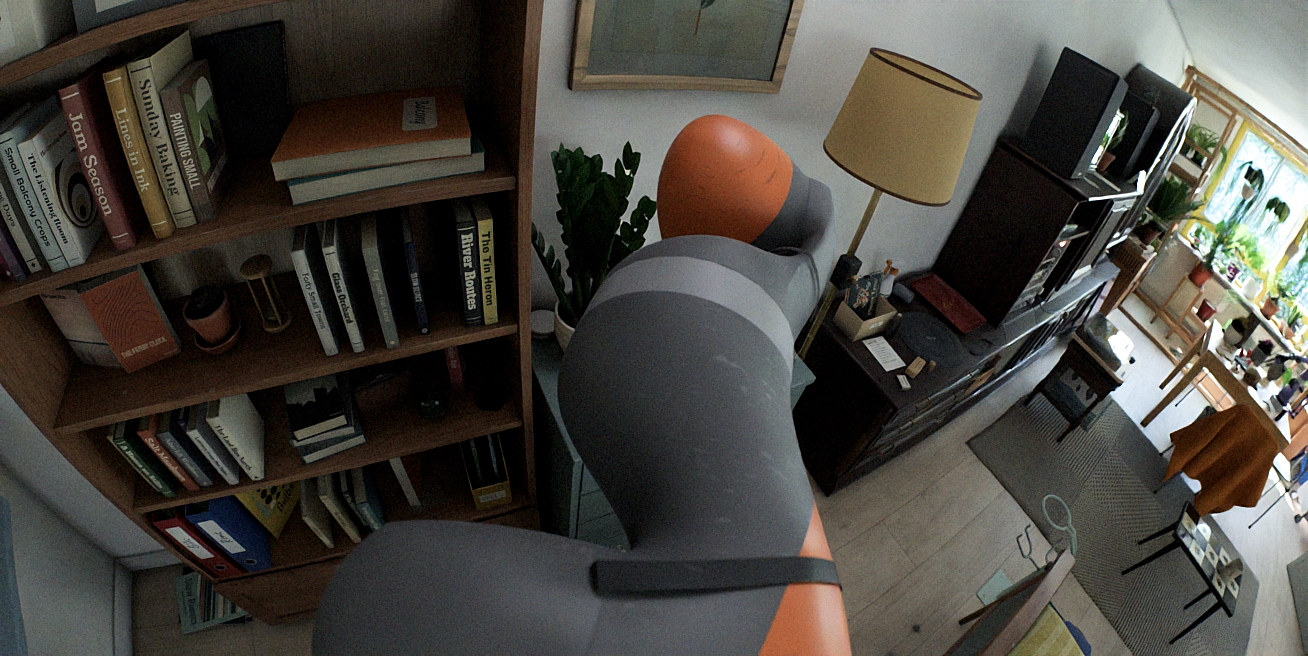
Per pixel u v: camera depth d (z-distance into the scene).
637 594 0.156
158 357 0.592
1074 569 1.657
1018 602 1.111
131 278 0.501
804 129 1.227
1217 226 2.861
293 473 0.788
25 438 0.601
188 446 0.657
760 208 0.390
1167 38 2.046
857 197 1.529
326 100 0.636
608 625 0.141
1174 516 1.899
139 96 0.339
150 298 0.540
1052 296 2.199
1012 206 1.733
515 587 0.145
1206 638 1.287
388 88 0.705
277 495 0.979
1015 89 1.555
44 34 0.232
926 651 1.403
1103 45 1.674
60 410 0.460
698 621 0.149
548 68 0.838
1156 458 2.246
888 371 1.603
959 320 1.898
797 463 0.219
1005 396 2.476
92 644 0.676
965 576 1.639
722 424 0.214
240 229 0.484
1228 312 3.176
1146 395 2.740
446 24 0.682
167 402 0.551
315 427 0.791
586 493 1.083
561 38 0.809
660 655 0.135
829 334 1.709
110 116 0.347
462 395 1.011
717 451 0.207
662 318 0.249
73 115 0.285
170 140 0.391
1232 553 1.674
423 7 0.646
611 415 0.236
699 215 0.396
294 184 0.505
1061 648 0.926
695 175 0.382
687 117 1.049
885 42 1.136
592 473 0.266
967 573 1.649
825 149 1.073
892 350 1.687
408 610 0.132
